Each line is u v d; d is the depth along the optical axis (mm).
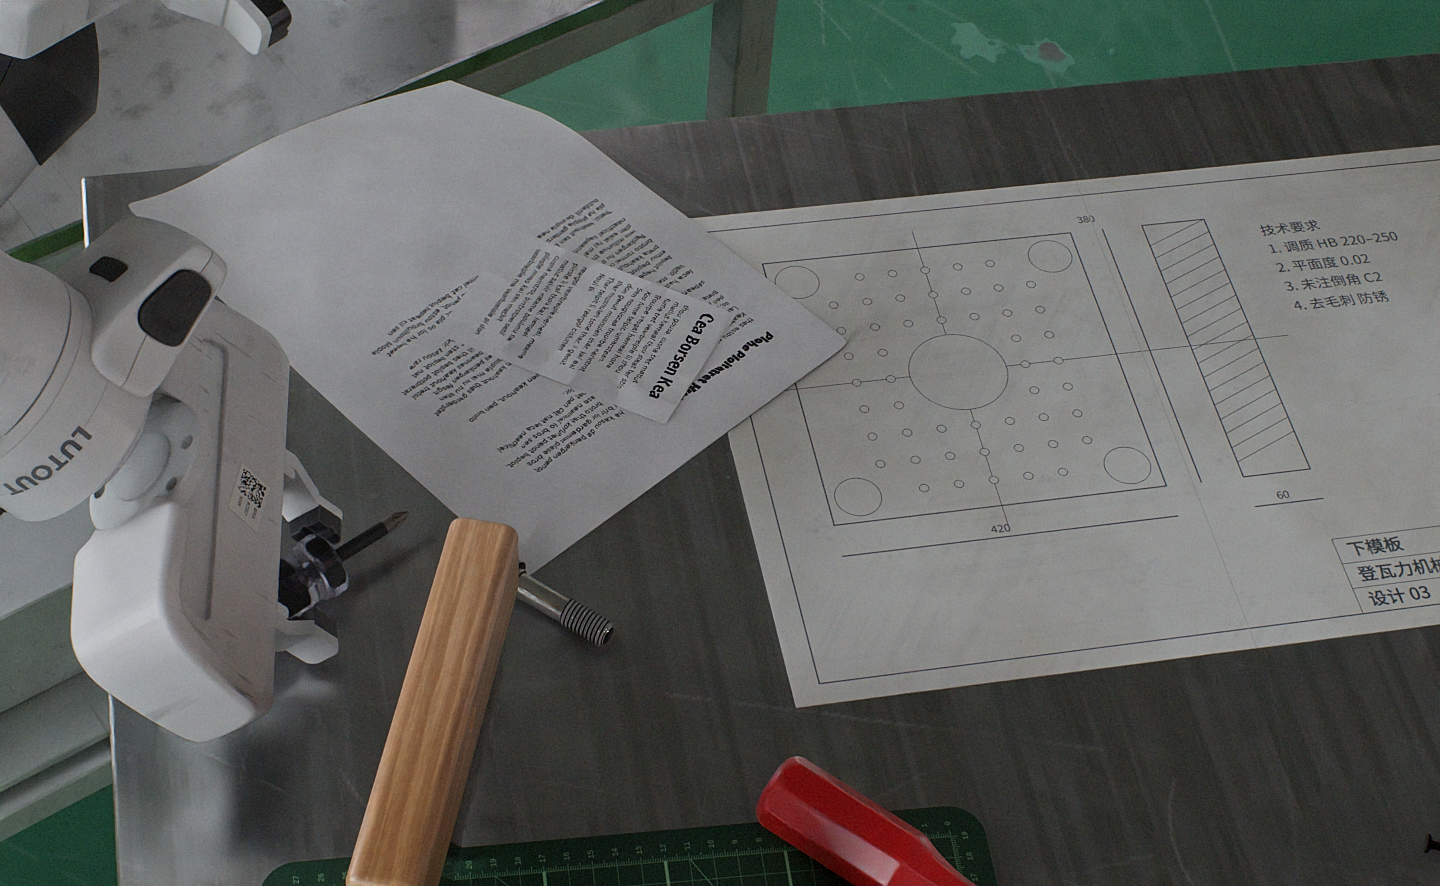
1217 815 1105
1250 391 1258
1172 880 1083
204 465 1053
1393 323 1293
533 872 1066
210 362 1111
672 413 1229
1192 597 1177
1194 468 1225
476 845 1075
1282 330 1285
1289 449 1236
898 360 1258
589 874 1066
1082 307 1288
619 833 1083
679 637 1148
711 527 1188
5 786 1777
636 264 1289
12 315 977
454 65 1539
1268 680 1151
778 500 1199
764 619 1157
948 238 1313
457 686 941
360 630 1141
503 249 1290
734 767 1106
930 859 1046
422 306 1264
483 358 1244
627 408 1229
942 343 1267
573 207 1312
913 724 1125
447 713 934
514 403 1228
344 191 1309
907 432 1230
